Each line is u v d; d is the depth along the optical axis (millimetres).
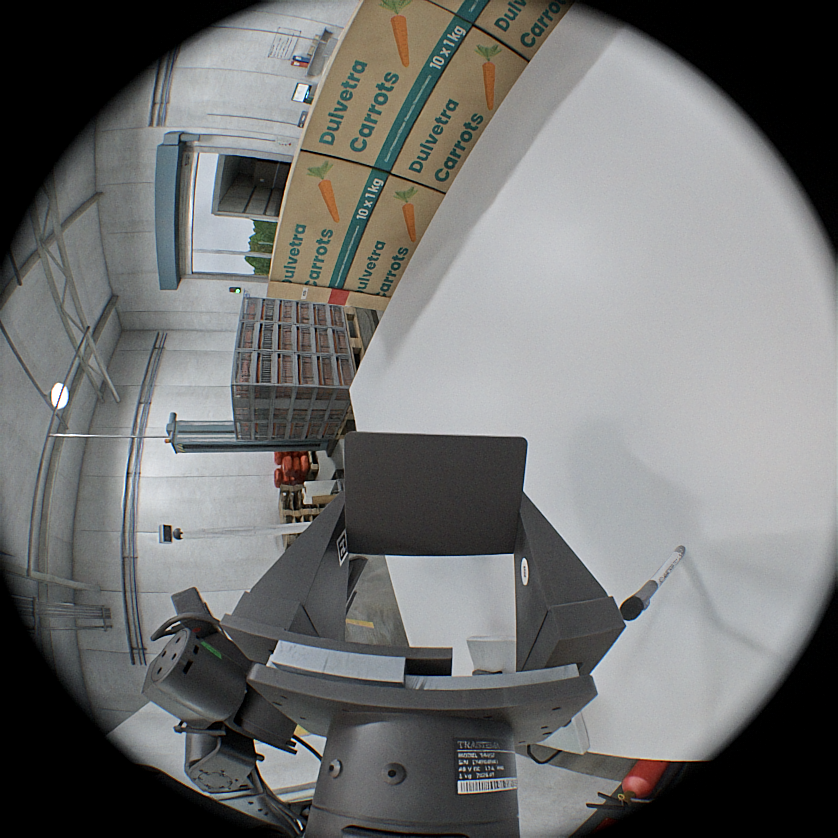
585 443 308
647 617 220
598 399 294
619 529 265
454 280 512
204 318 6826
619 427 272
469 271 475
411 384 646
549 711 60
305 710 68
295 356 2738
